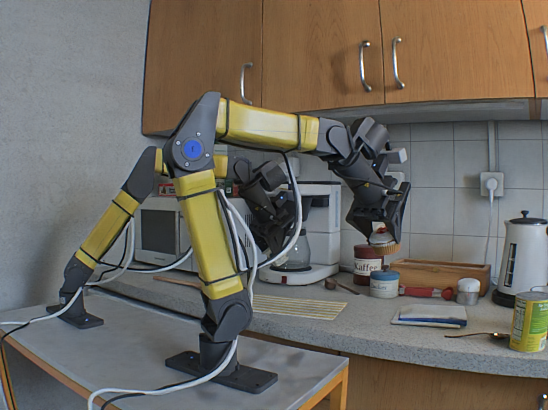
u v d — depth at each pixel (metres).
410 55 1.009
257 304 1.056
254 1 1.295
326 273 1.364
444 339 0.757
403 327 0.851
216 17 1.393
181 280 1.269
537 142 1.095
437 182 1.295
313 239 1.420
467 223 1.239
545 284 0.893
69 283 0.892
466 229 1.242
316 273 1.301
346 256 1.492
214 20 1.399
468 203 1.236
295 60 1.212
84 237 1.446
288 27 1.222
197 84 1.448
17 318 0.866
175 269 1.512
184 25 1.489
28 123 1.237
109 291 1.379
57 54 1.303
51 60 1.286
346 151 0.724
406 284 1.196
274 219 1.090
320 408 0.903
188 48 1.475
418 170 1.331
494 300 0.976
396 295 1.113
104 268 1.473
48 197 1.319
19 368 1.188
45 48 1.258
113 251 1.556
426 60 0.985
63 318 0.896
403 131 1.356
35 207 1.276
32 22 1.197
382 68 1.057
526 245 0.910
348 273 1.461
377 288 1.108
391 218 0.770
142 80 1.641
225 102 0.640
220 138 0.673
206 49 1.421
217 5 1.390
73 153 1.398
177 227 1.381
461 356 0.683
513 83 0.859
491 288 1.139
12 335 0.770
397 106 1.079
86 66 1.413
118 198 0.944
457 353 0.687
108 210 0.943
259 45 1.287
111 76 1.512
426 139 1.311
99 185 1.498
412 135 1.339
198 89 1.445
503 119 1.147
